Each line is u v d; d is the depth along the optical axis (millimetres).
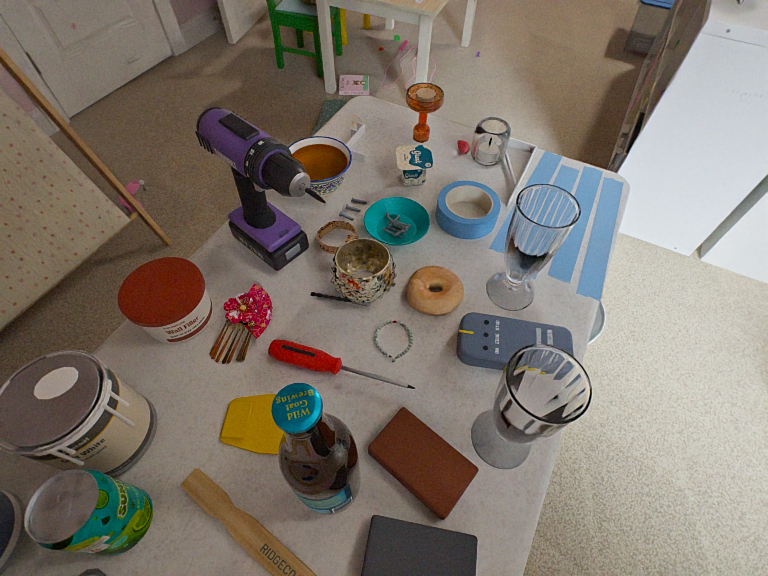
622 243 1702
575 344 605
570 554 1095
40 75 1910
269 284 654
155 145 1997
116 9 2081
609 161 1990
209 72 2364
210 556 453
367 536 466
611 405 1322
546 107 2231
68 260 1375
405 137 867
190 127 2079
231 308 605
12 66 1193
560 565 1081
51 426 404
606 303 1537
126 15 2134
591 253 700
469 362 571
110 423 438
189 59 2438
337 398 553
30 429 402
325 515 477
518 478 502
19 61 1807
